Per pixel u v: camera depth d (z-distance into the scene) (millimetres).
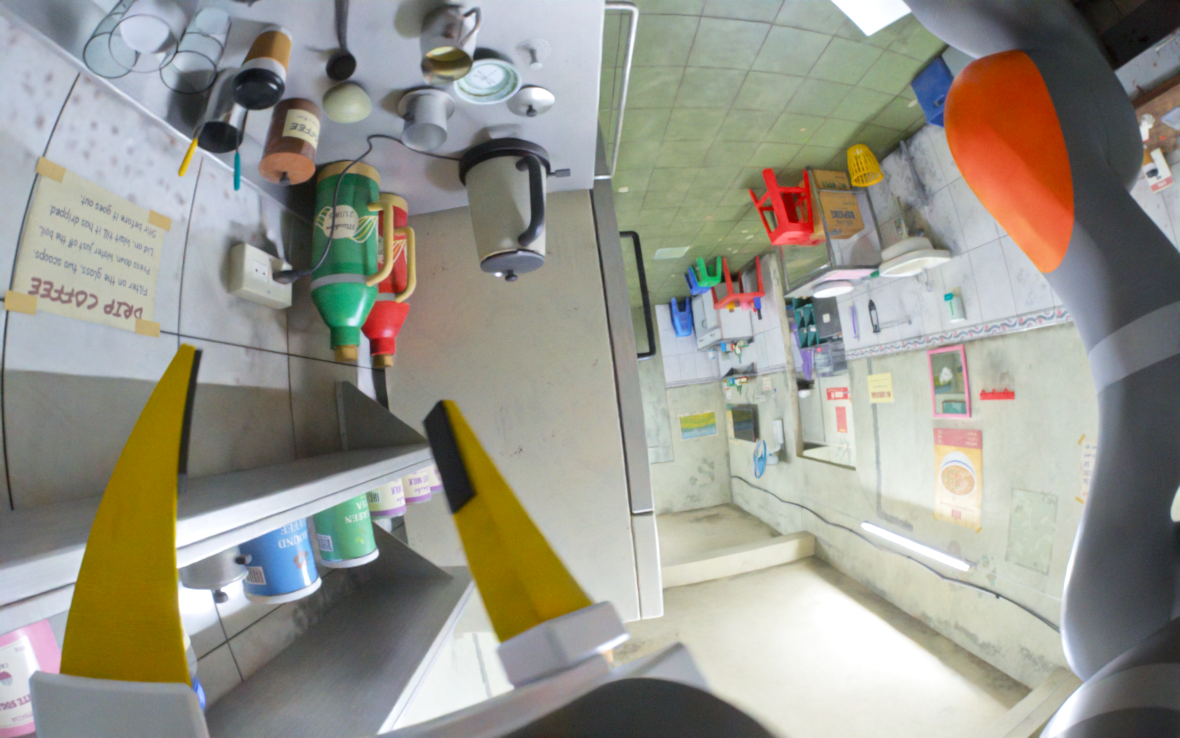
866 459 2838
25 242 135
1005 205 210
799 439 4093
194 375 64
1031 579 1167
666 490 6249
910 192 1944
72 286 205
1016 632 1176
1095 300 145
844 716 1494
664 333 6360
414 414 936
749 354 5099
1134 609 74
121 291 276
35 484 149
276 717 299
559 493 928
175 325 368
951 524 1868
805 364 6631
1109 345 136
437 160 699
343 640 505
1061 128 131
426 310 948
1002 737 697
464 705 1093
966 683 1275
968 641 1533
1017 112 160
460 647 1203
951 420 1899
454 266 952
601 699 50
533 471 930
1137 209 93
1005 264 1351
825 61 1305
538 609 87
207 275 427
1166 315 80
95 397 240
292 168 456
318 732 293
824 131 1872
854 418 2985
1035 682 918
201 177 391
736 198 2803
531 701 66
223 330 463
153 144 289
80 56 123
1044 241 183
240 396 492
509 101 558
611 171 868
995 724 786
